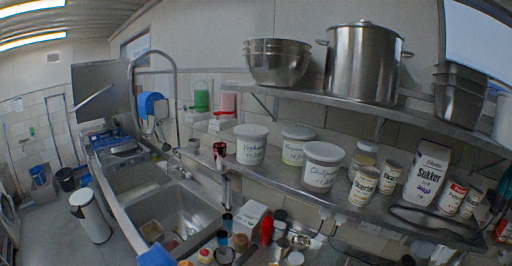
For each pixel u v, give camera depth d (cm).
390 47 32.7
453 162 41.1
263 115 89.4
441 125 26.7
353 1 50.0
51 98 176.6
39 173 155.2
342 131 68.0
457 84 25.1
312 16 61.5
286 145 69.3
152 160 162.6
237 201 114.2
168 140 157.2
